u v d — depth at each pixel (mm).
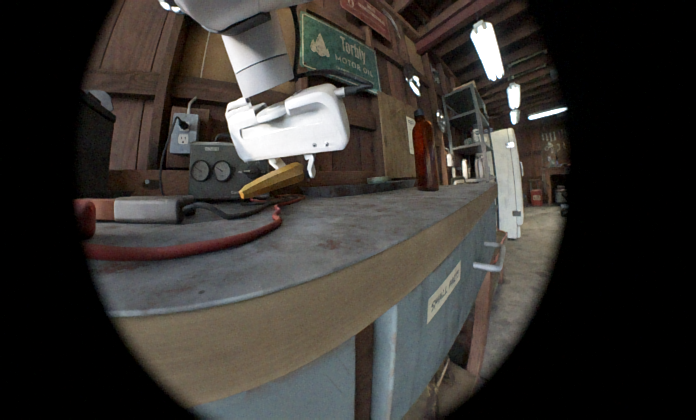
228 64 665
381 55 1309
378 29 1212
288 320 54
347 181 809
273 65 168
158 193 415
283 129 217
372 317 75
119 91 403
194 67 587
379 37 1368
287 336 52
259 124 223
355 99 1072
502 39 1640
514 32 1480
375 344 102
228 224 147
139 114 471
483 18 1722
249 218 179
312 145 214
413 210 170
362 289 73
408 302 99
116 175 350
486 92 3003
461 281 162
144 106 483
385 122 1052
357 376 90
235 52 155
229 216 162
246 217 185
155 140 438
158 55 515
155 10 504
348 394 66
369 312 74
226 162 349
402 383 90
